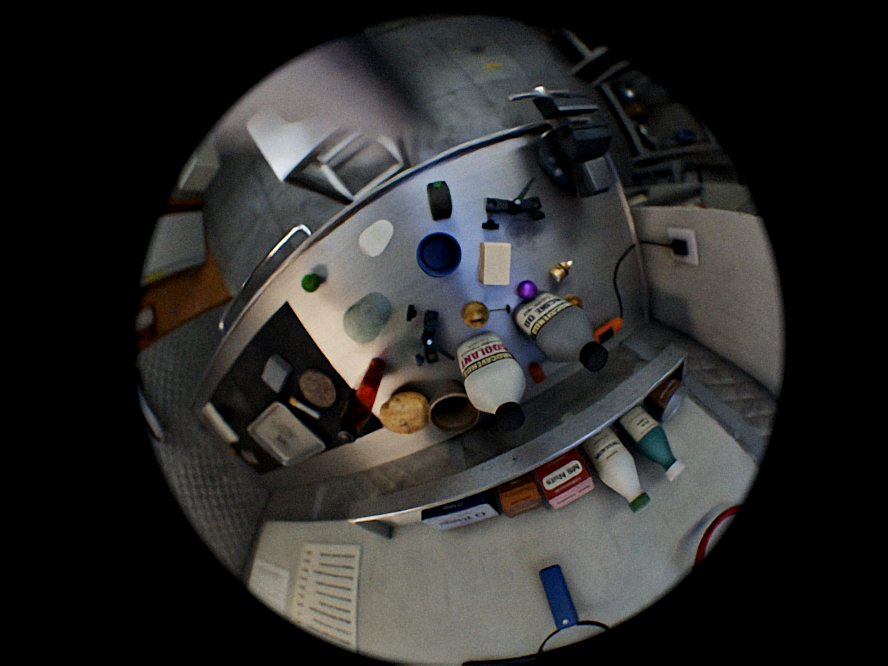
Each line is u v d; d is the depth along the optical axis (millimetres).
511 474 300
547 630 110
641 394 278
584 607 123
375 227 386
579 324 322
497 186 382
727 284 222
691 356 370
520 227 421
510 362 369
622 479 232
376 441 603
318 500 593
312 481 678
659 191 634
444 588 243
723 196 289
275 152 329
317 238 374
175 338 484
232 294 1088
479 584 235
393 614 195
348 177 976
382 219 384
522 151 352
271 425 538
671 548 120
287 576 272
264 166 787
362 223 381
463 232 415
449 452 580
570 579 182
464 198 387
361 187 1017
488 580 237
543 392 599
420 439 615
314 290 389
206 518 271
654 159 990
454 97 823
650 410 350
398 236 403
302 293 415
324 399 506
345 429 314
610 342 565
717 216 176
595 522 248
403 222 393
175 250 532
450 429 490
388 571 300
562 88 777
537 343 375
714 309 286
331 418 550
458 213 399
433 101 825
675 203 438
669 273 405
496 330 507
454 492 316
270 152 323
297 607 169
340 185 885
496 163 361
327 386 493
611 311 525
